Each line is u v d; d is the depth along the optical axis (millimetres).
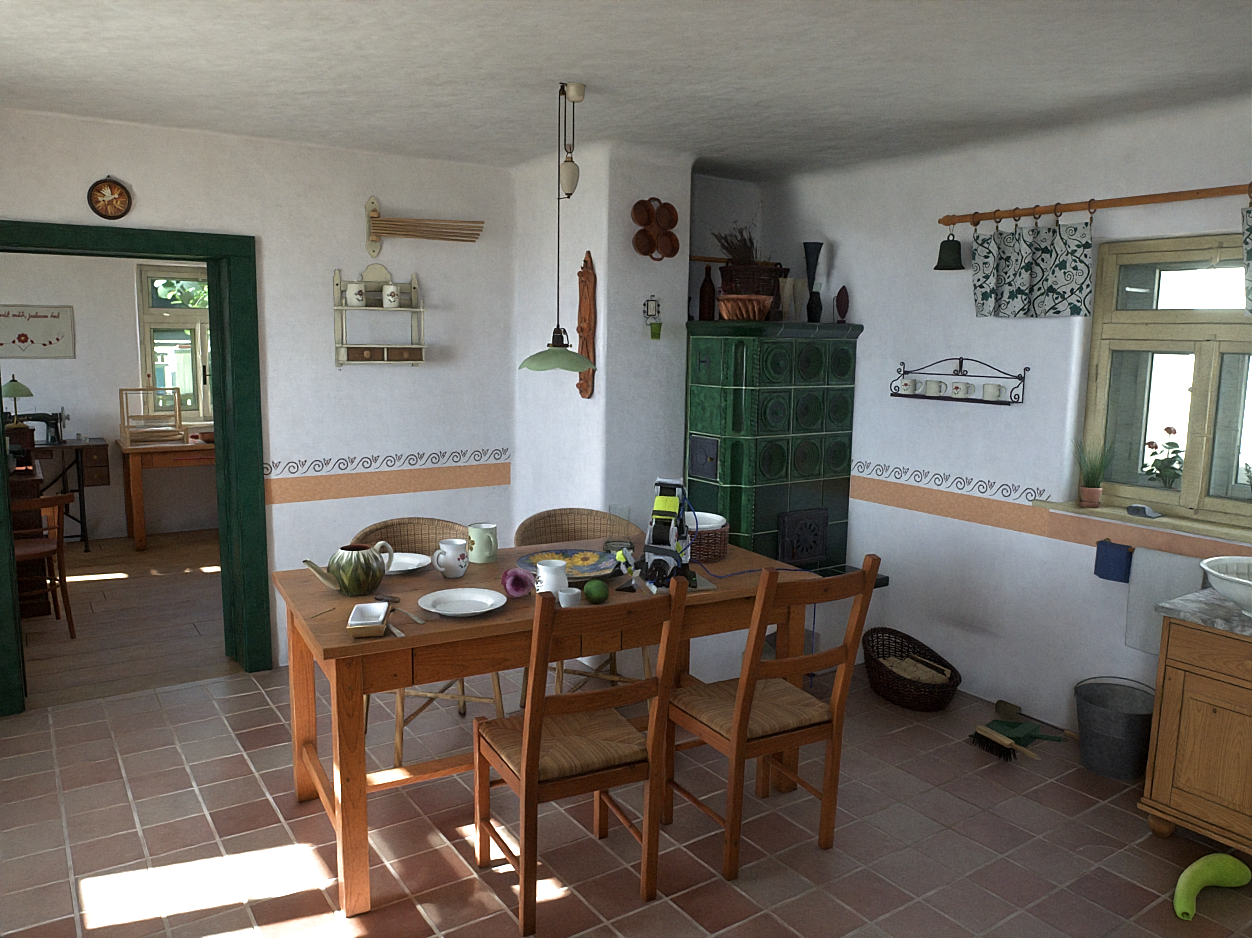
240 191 3921
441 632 2419
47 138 3503
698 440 4336
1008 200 3768
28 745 3395
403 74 2961
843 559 4629
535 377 4610
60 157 3535
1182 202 3209
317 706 3825
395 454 4465
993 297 3716
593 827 2918
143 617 4962
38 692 3898
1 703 3633
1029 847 2831
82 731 3529
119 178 3658
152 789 3094
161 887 2544
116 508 6851
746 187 4904
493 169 4565
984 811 3053
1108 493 3625
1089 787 3222
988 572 3969
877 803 3097
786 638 3078
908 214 4187
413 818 2953
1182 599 2871
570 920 2445
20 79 3036
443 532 3681
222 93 3214
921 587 4271
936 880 2651
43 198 3521
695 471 4371
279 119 3605
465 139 3942
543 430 4578
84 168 3585
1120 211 3392
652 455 4304
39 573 4907
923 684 3805
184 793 3073
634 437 4233
